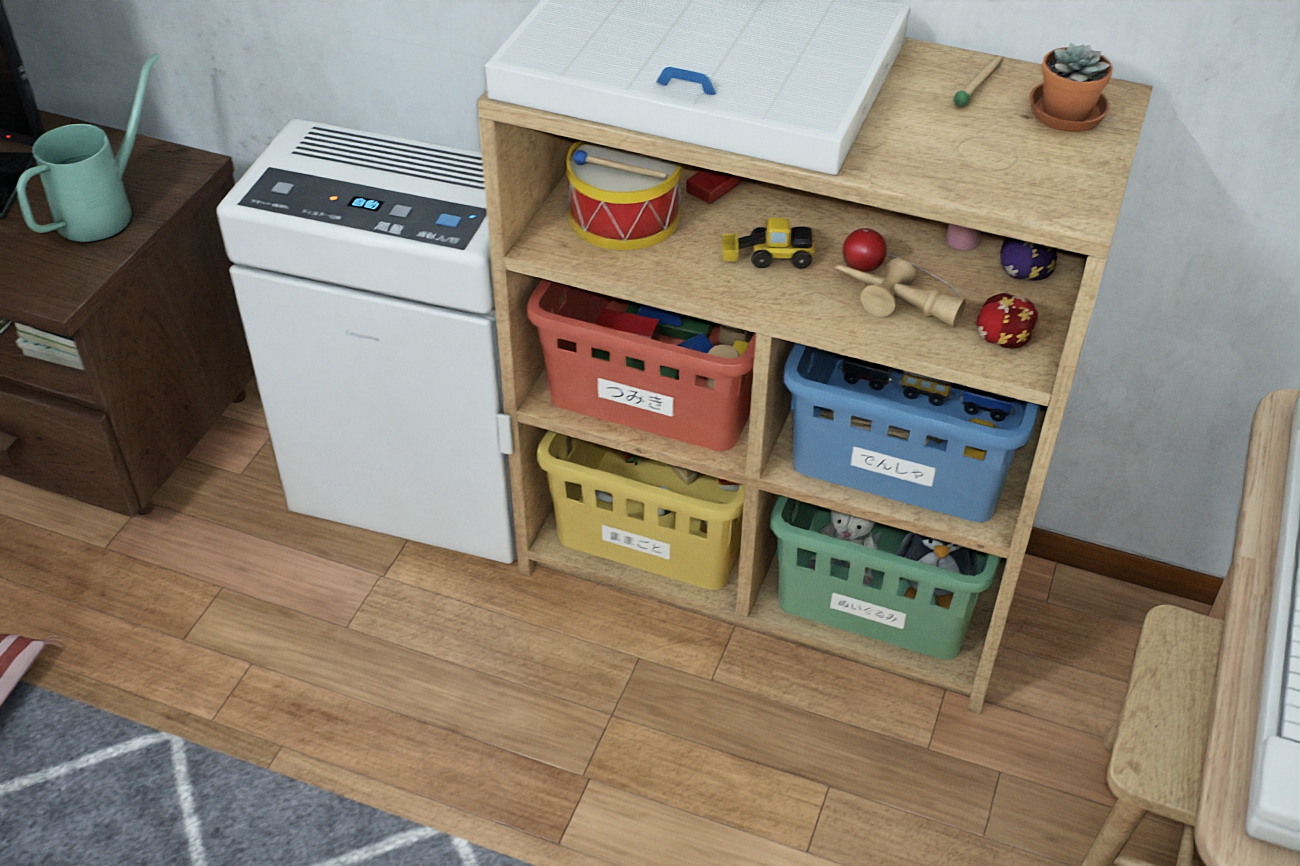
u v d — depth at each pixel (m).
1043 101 1.680
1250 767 1.460
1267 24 1.632
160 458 2.267
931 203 1.554
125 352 2.114
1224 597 2.010
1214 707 1.515
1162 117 1.749
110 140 2.255
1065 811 1.986
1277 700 1.462
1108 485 2.158
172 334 2.212
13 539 2.310
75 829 1.953
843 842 1.952
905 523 1.889
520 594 2.240
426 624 2.199
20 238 2.086
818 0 1.757
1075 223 1.529
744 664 2.152
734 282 1.801
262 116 2.278
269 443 2.459
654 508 2.084
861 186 1.573
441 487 2.164
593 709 2.096
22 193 1.967
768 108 1.595
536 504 2.203
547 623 2.202
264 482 2.397
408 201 1.917
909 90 1.702
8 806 1.976
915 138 1.634
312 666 2.145
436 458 2.122
